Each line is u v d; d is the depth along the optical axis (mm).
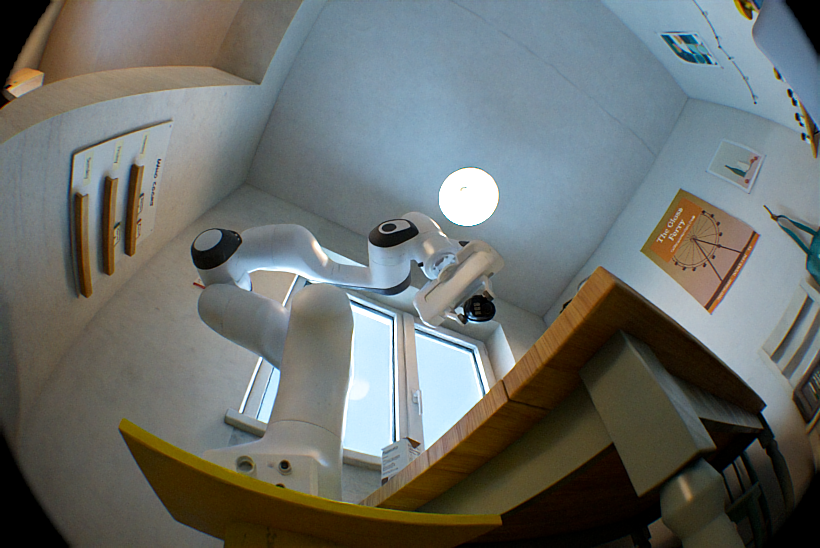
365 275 793
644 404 208
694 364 327
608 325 268
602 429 251
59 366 436
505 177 1915
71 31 878
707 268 1276
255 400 968
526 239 2125
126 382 581
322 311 477
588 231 2123
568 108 1715
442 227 2049
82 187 435
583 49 1530
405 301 1872
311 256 724
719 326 1106
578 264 2249
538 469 293
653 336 284
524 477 304
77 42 987
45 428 280
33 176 254
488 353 1969
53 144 287
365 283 784
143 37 1219
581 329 267
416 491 406
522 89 1660
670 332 286
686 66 1314
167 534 357
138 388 596
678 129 1694
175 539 360
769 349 752
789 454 408
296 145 1741
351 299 1784
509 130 1777
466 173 1629
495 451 358
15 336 243
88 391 472
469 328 2001
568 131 1785
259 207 1665
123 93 472
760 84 780
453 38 1509
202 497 198
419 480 386
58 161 324
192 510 230
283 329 575
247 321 535
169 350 749
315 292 494
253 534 214
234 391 787
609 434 225
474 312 600
